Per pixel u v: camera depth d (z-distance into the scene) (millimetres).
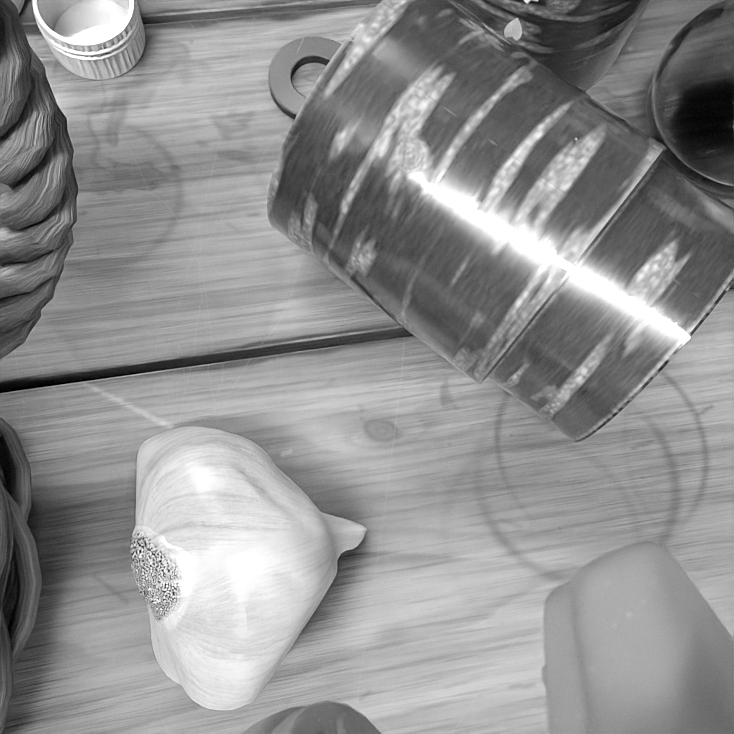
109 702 218
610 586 63
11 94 130
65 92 270
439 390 248
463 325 197
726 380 255
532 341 192
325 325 252
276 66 273
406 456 242
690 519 242
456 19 197
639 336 181
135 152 266
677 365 255
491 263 185
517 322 188
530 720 223
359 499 237
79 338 246
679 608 61
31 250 170
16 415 239
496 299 188
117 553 229
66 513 231
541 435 246
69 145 154
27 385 248
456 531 236
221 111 272
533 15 237
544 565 235
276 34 282
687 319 178
